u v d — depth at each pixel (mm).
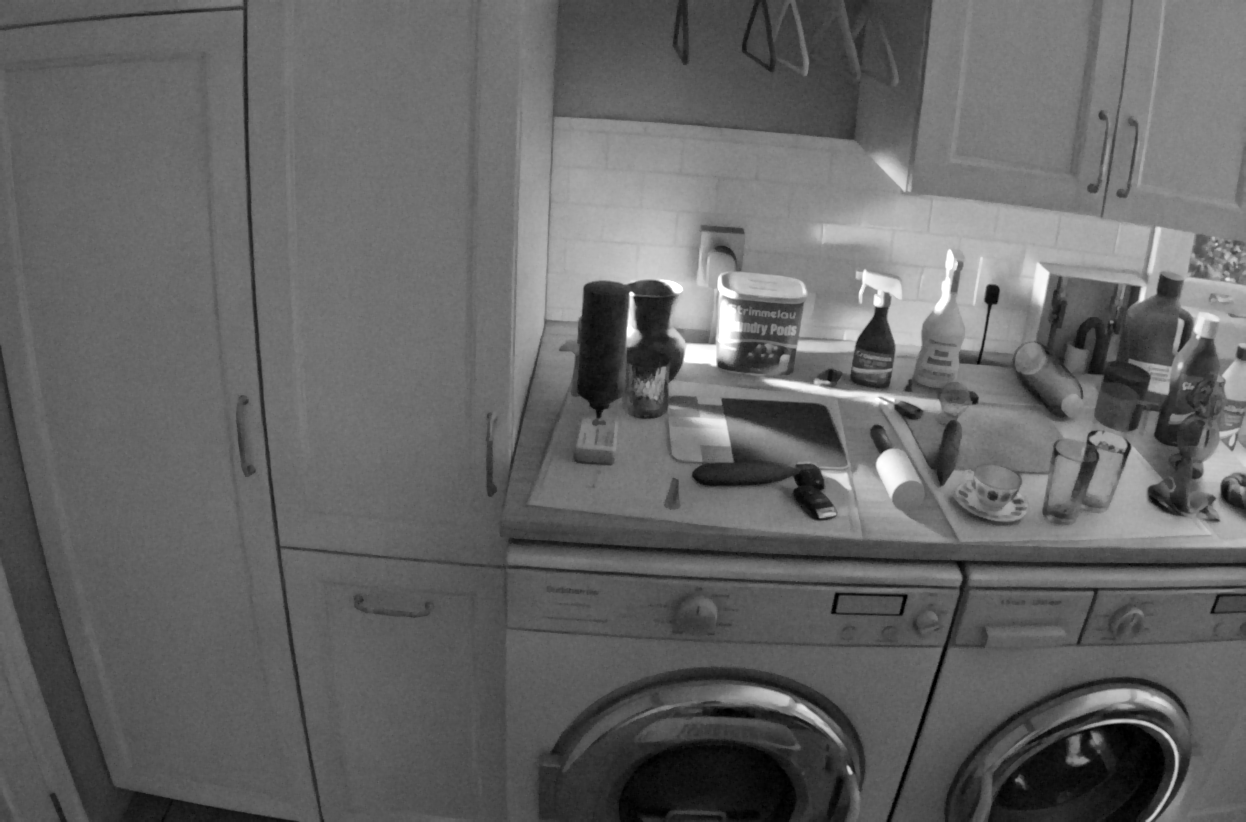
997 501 1545
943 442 1706
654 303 1876
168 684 1906
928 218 2089
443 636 1813
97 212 1498
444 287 1539
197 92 1417
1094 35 1484
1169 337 1900
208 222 1501
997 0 1478
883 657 1555
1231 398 1988
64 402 1644
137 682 1911
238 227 1497
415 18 1370
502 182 1461
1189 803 1721
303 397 1621
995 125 1565
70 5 1348
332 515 1712
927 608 1508
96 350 1600
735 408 1865
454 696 1873
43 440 1671
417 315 1559
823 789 1608
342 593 1783
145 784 2035
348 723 1918
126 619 1840
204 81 1407
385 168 1464
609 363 1709
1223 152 1552
